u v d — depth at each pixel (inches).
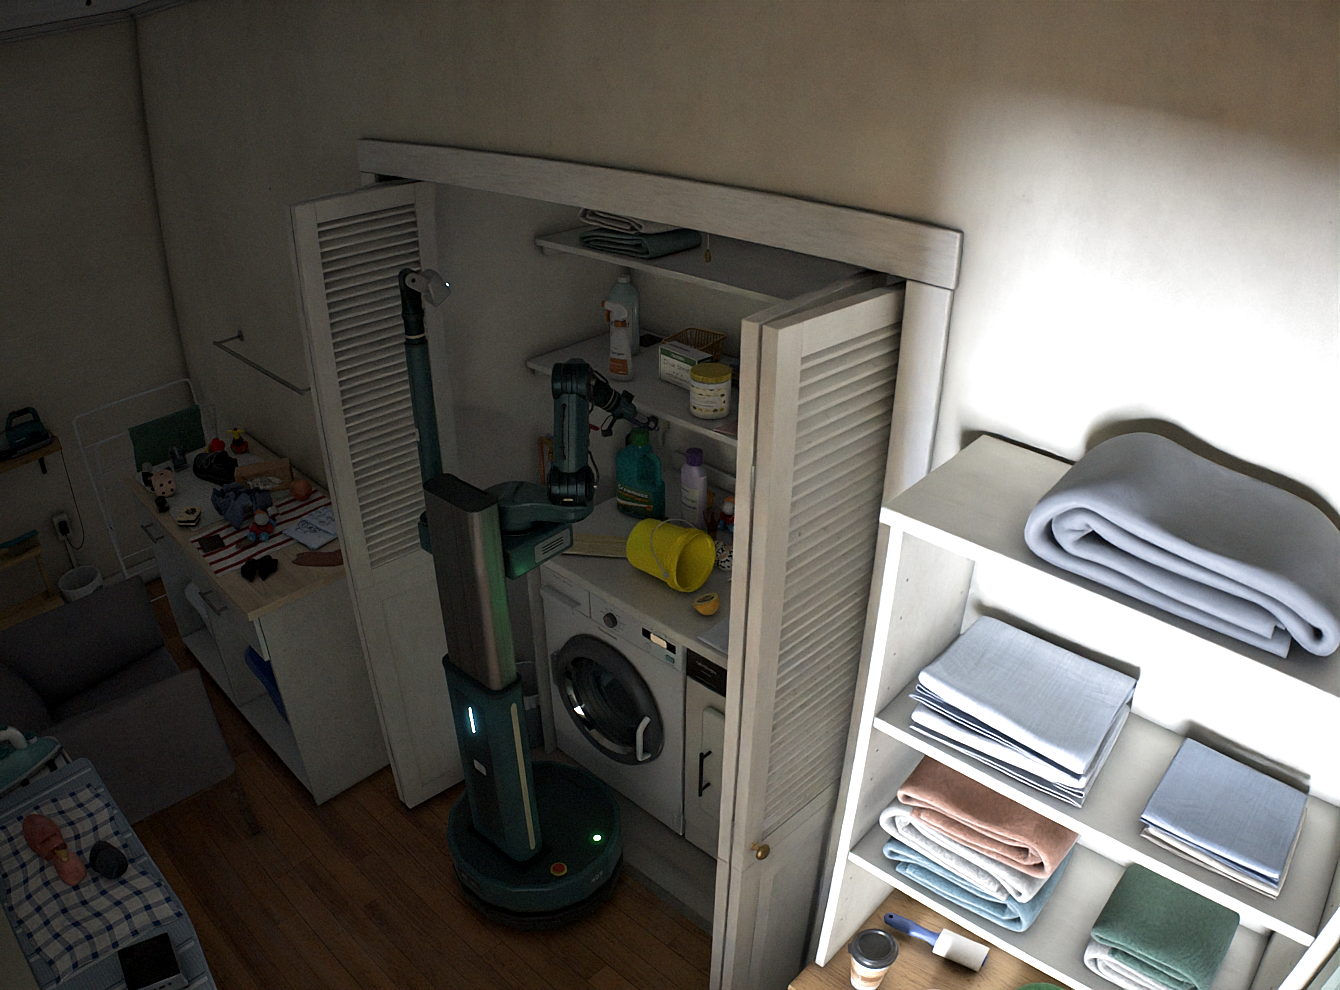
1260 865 38.70
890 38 48.13
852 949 61.78
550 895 97.62
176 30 114.71
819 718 67.19
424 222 89.50
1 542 138.95
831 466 55.53
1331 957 46.66
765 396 49.39
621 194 66.18
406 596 105.65
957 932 67.33
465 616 85.33
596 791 110.09
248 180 111.75
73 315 137.43
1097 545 39.41
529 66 68.71
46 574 140.52
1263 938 48.69
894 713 52.55
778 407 49.44
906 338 54.44
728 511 113.54
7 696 93.93
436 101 78.37
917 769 56.11
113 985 56.56
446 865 110.65
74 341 139.10
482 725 90.59
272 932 99.51
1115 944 47.28
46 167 124.68
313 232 81.80
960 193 49.17
